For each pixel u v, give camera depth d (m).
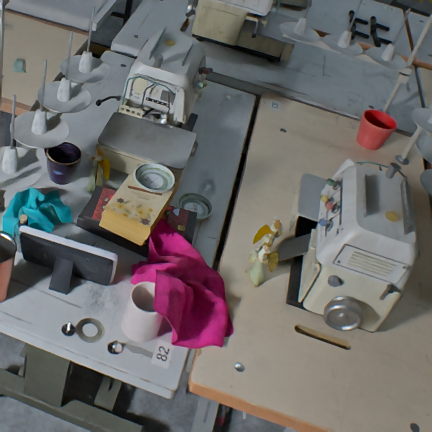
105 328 1.197
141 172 1.354
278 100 1.954
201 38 2.200
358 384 1.149
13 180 1.217
